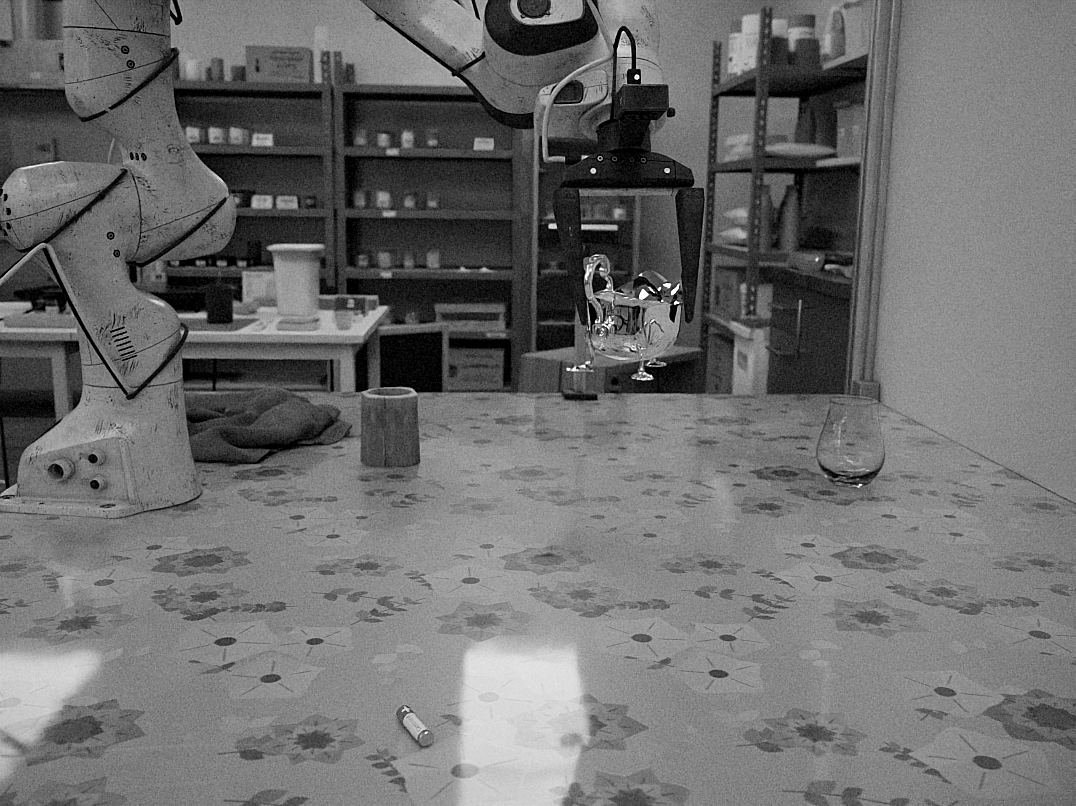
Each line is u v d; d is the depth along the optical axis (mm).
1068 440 1312
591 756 692
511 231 5780
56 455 1200
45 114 5563
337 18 5552
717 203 5842
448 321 5447
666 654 849
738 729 730
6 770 664
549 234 1877
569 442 1581
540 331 5928
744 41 4679
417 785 654
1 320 2962
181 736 709
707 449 1550
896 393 1856
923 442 1618
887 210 1901
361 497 1276
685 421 1744
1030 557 1096
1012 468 1450
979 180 1550
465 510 1230
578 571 1034
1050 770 683
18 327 2826
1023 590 1002
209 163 5659
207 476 1360
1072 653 863
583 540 1128
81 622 893
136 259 1207
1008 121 1465
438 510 1228
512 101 1107
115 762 675
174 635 870
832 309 2828
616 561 1065
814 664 834
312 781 657
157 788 647
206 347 2807
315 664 821
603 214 5161
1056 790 660
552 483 1352
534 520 1196
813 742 714
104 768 668
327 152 5188
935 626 913
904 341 1822
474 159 5694
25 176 1112
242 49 5557
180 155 1184
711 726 733
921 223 1754
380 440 1412
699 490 1330
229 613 918
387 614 921
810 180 5051
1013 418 1448
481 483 1347
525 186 5770
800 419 1775
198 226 1209
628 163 1025
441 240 5802
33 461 1204
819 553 1099
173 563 1039
